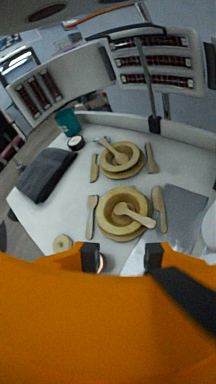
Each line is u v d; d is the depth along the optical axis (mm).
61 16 127
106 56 338
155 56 253
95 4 100
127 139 479
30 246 1284
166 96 409
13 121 1243
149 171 376
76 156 504
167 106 443
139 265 264
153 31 178
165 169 370
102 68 399
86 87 466
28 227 403
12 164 2395
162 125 399
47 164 482
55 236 359
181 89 304
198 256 231
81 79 434
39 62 2166
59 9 80
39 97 411
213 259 213
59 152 496
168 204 317
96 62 376
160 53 236
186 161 362
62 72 394
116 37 241
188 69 232
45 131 2626
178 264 58
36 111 431
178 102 636
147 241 287
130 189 329
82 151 515
